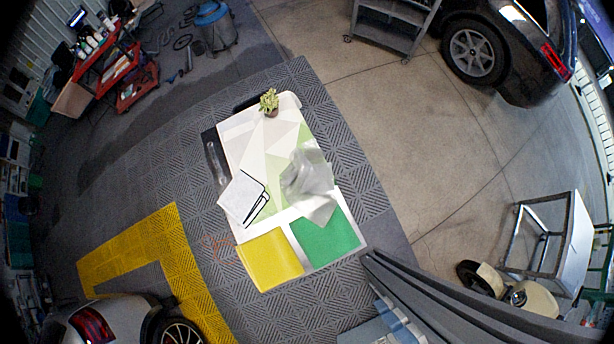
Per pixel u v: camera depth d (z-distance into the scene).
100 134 1.646
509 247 1.210
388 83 1.677
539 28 0.593
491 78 1.336
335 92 1.652
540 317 0.136
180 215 1.438
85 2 1.067
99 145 1.610
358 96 1.642
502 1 0.723
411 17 1.294
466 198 1.430
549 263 1.184
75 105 1.222
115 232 1.380
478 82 1.509
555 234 1.074
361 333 1.056
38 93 1.256
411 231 1.387
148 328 0.813
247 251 0.684
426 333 0.469
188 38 1.901
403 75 1.702
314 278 1.325
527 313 0.173
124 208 1.438
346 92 1.652
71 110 1.203
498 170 1.480
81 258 1.273
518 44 0.852
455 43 1.489
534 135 1.575
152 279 1.292
